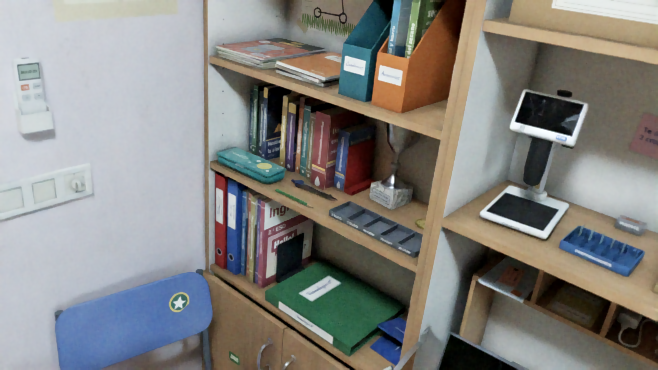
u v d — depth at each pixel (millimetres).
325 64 1298
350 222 1257
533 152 1004
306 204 1334
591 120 1092
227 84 1487
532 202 1099
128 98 1312
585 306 1128
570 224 1066
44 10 1102
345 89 1166
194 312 1540
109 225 1394
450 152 992
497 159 1157
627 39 780
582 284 892
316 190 1411
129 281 1505
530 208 1072
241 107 1555
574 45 808
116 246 1432
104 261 1420
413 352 1143
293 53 1384
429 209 1069
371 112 1106
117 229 1416
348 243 1646
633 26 771
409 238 1224
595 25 803
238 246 1605
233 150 1542
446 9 1088
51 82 1161
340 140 1392
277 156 1603
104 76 1247
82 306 1341
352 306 1504
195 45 1405
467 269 1253
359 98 1147
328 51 1500
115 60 1254
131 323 1430
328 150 1386
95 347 1385
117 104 1295
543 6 844
